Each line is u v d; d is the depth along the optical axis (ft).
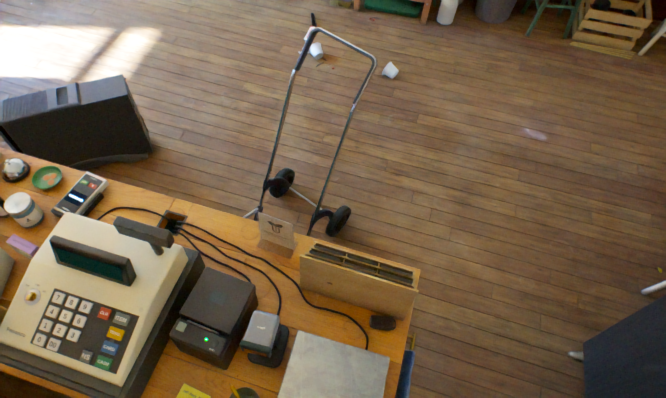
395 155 9.062
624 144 9.271
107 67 10.255
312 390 3.670
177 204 4.856
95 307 3.688
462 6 11.568
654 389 5.322
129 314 3.652
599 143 9.277
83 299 3.714
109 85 7.800
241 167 8.858
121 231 3.652
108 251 3.891
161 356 4.032
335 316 4.233
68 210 4.655
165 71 10.222
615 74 10.336
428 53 10.645
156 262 3.842
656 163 9.026
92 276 3.771
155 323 3.854
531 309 7.433
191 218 4.767
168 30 10.951
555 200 8.543
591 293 7.591
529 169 8.913
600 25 10.495
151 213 4.794
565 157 9.079
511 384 6.823
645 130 9.473
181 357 4.029
